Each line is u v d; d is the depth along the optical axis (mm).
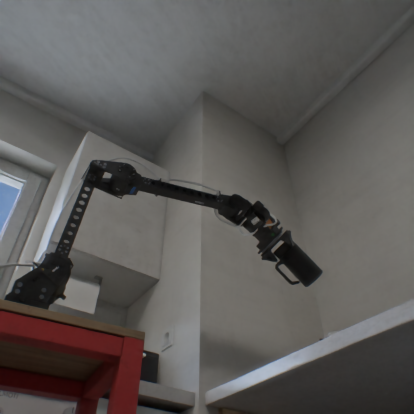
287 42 2078
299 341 1543
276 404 1120
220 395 1097
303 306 1686
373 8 1945
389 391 1022
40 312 660
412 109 1736
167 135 2545
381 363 879
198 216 1647
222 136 2121
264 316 1506
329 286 1738
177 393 1134
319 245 1893
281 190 2167
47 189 2115
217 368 1241
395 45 1998
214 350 1274
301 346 1533
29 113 2282
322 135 2220
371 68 2088
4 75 2243
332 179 2001
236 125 2296
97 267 1656
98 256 1603
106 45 2104
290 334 1535
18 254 1885
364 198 1768
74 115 2417
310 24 2007
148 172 2090
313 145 2255
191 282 1467
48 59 2168
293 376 949
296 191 2219
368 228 1682
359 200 1789
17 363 815
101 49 2121
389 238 1573
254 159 2187
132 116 2439
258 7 1949
